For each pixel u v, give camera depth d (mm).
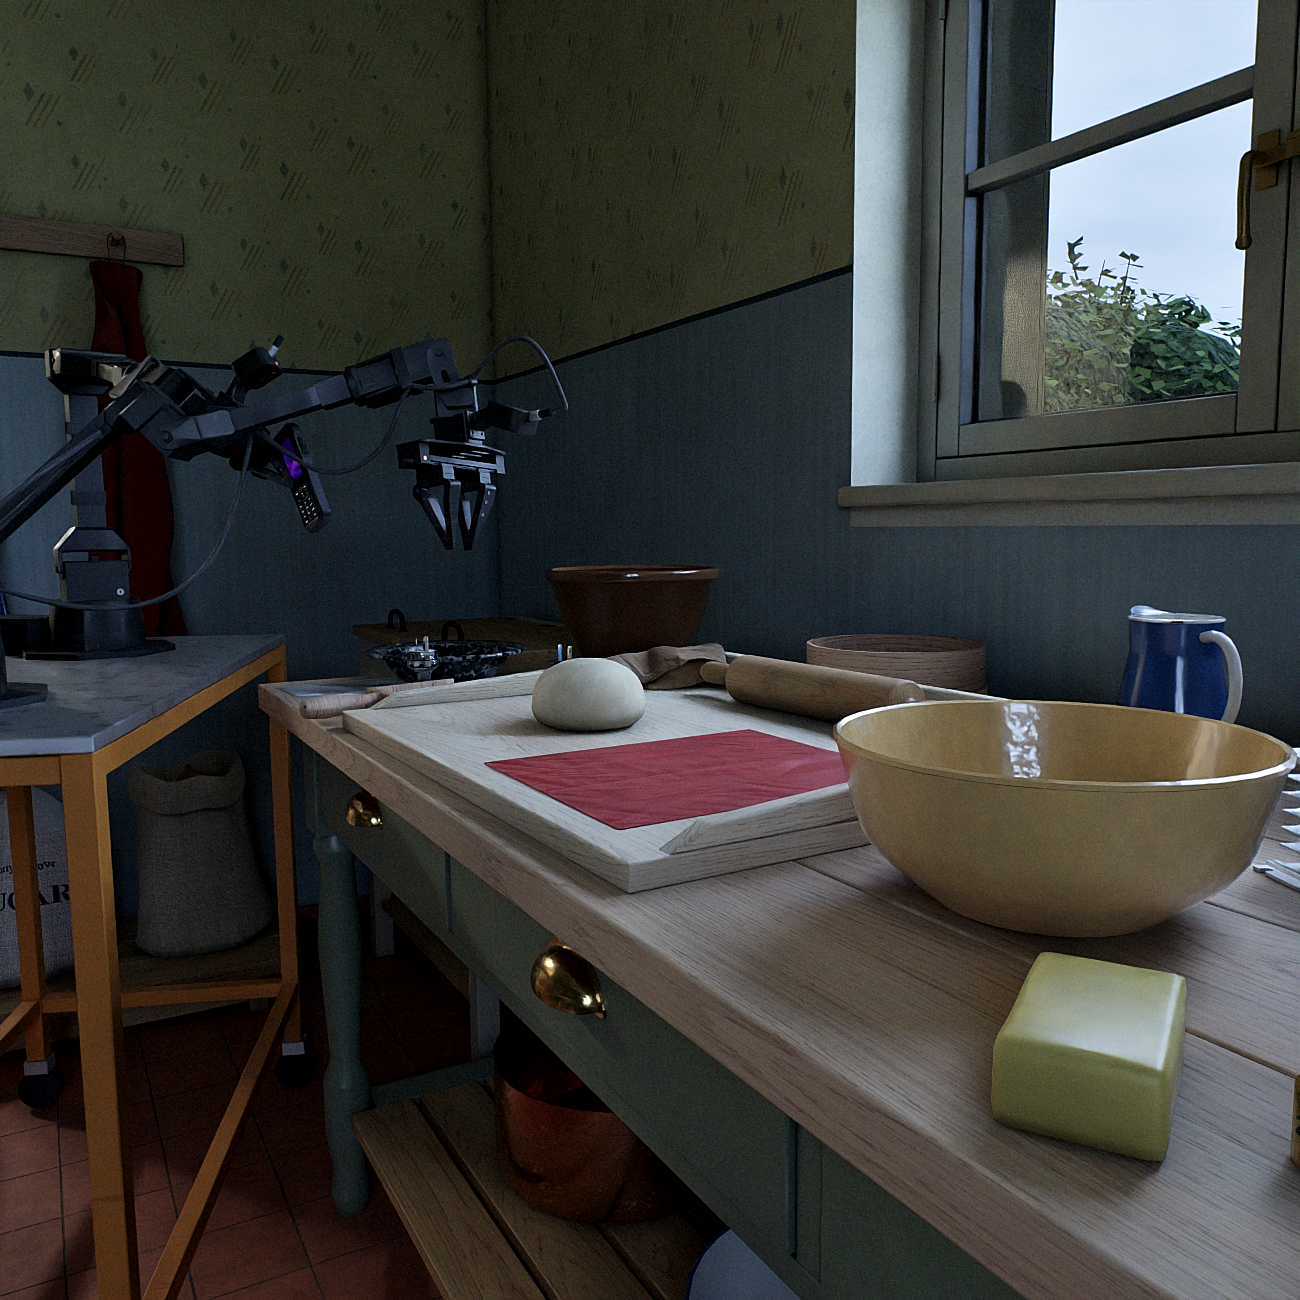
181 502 2525
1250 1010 501
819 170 1670
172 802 2271
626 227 2202
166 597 1160
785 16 1718
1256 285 1226
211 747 2608
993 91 1721
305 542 2671
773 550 1836
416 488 1204
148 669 1459
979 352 1627
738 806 792
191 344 2504
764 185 1793
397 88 2678
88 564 1636
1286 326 1200
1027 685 1381
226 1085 2015
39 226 2321
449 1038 2192
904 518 1558
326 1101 1603
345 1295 1460
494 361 2858
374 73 2648
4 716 1099
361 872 2818
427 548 2824
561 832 743
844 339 1644
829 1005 511
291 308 2604
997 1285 452
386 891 2602
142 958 2309
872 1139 430
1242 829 544
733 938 595
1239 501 1125
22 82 2297
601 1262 1269
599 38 2250
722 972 550
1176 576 1191
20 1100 1969
